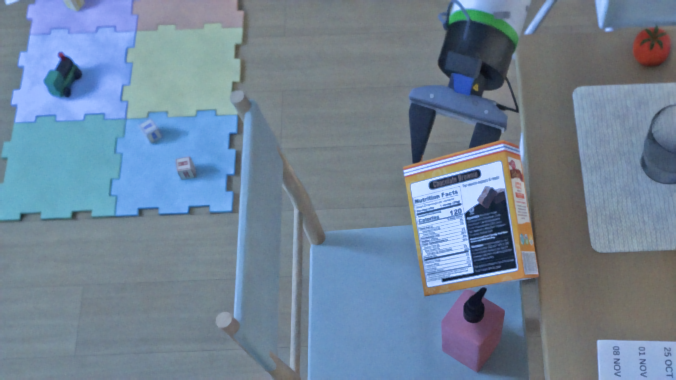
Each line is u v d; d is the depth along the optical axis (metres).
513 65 2.130
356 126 2.062
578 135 1.161
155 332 1.859
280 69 2.126
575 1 2.207
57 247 1.939
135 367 1.829
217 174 2.000
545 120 1.173
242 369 1.827
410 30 2.172
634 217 1.113
